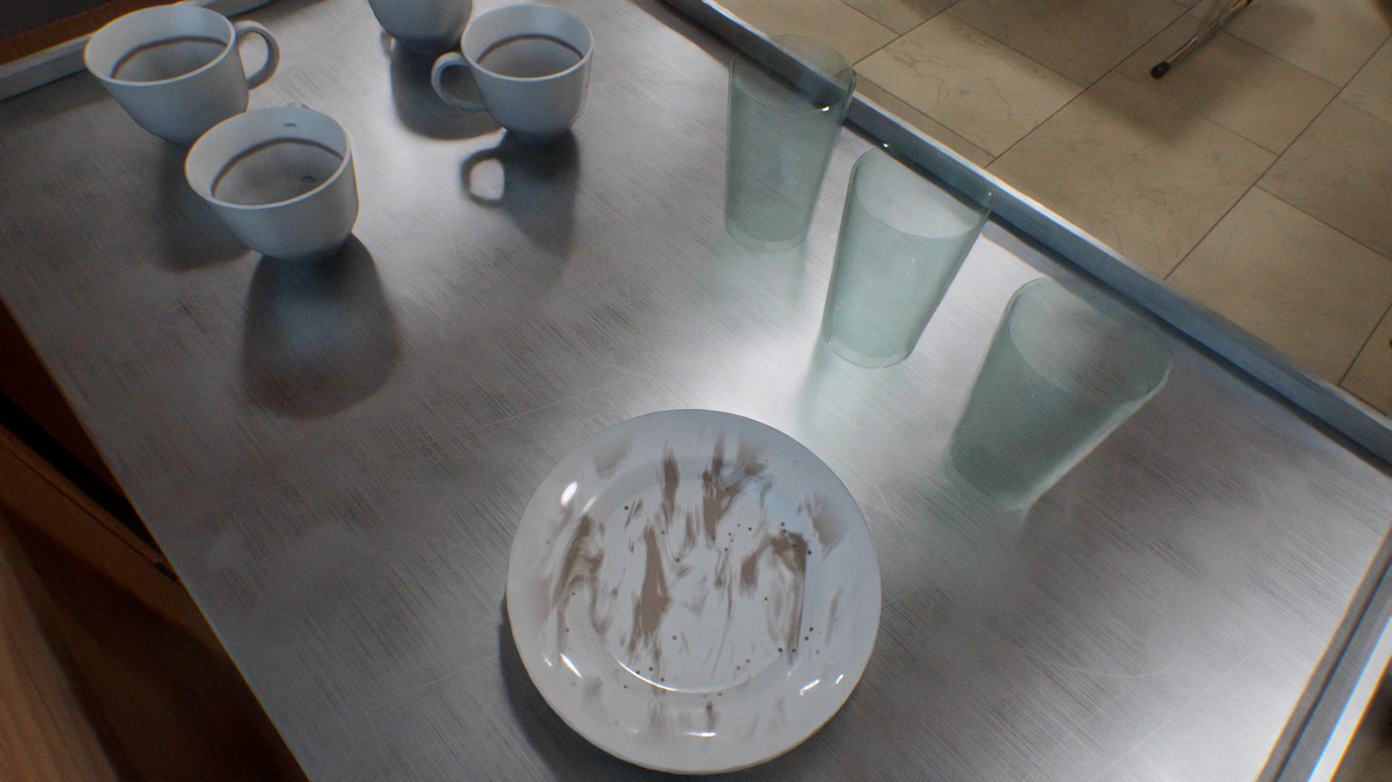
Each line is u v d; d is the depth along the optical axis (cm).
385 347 42.8
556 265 46.9
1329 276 184.6
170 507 36.9
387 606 34.9
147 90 44.7
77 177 48.5
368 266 45.9
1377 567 39.0
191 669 87.2
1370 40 245.8
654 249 48.2
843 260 48.6
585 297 45.7
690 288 46.6
